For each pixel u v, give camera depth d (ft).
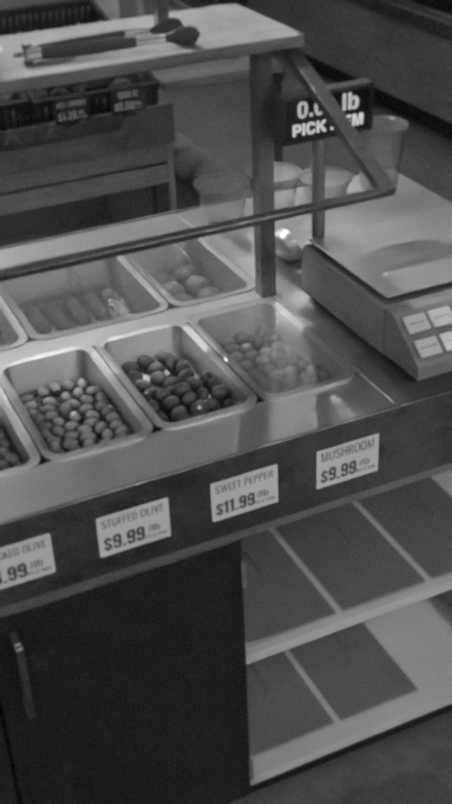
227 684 6.203
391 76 18.166
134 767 6.194
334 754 7.360
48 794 6.001
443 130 17.683
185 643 5.911
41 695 5.643
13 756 5.759
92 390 6.133
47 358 6.309
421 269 6.225
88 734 5.918
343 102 6.249
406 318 5.870
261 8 21.728
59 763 5.927
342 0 18.947
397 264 6.290
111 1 14.786
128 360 6.533
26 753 5.788
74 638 5.559
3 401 5.905
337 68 19.668
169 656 5.905
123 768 6.160
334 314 6.507
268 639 6.491
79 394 6.112
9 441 5.753
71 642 5.563
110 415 5.898
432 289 6.106
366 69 18.806
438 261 6.305
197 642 5.946
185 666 5.992
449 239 6.554
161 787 6.372
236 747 6.491
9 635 5.357
